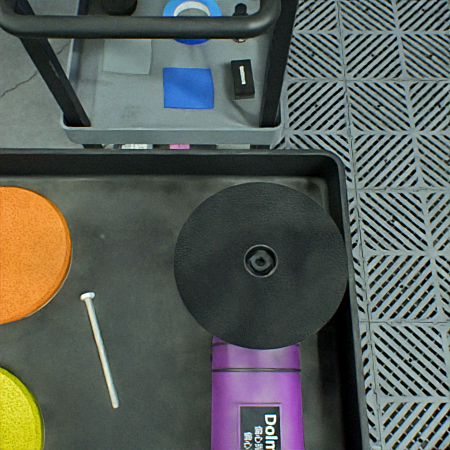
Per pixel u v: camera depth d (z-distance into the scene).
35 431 0.372
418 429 1.180
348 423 0.388
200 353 0.417
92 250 0.449
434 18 1.618
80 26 0.499
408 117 1.487
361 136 1.464
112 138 0.891
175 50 0.979
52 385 0.408
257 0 1.024
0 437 0.371
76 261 0.445
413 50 1.573
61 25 0.499
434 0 1.645
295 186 0.471
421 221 1.385
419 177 1.415
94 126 0.918
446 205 1.386
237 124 0.919
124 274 0.441
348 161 1.447
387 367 1.259
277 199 0.339
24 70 1.545
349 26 1.607
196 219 0.333
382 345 1.249
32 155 0.434
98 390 0.406
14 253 0.422
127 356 0.416
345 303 0.399
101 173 0.470
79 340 0.420
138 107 0.932
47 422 0.398
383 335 1.258
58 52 1.569
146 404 0.402
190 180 0.473
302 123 1.513
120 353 0.417
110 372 0.407
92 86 0.949
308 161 0.444
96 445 0.392
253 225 0.332
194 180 0.473
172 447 0.391
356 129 1.471
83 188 0.470
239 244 0.327
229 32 0.502
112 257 0.446
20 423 0.374
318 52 1.570
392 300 1.320
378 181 1.411
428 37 1.611
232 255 0.324
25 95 1.512
